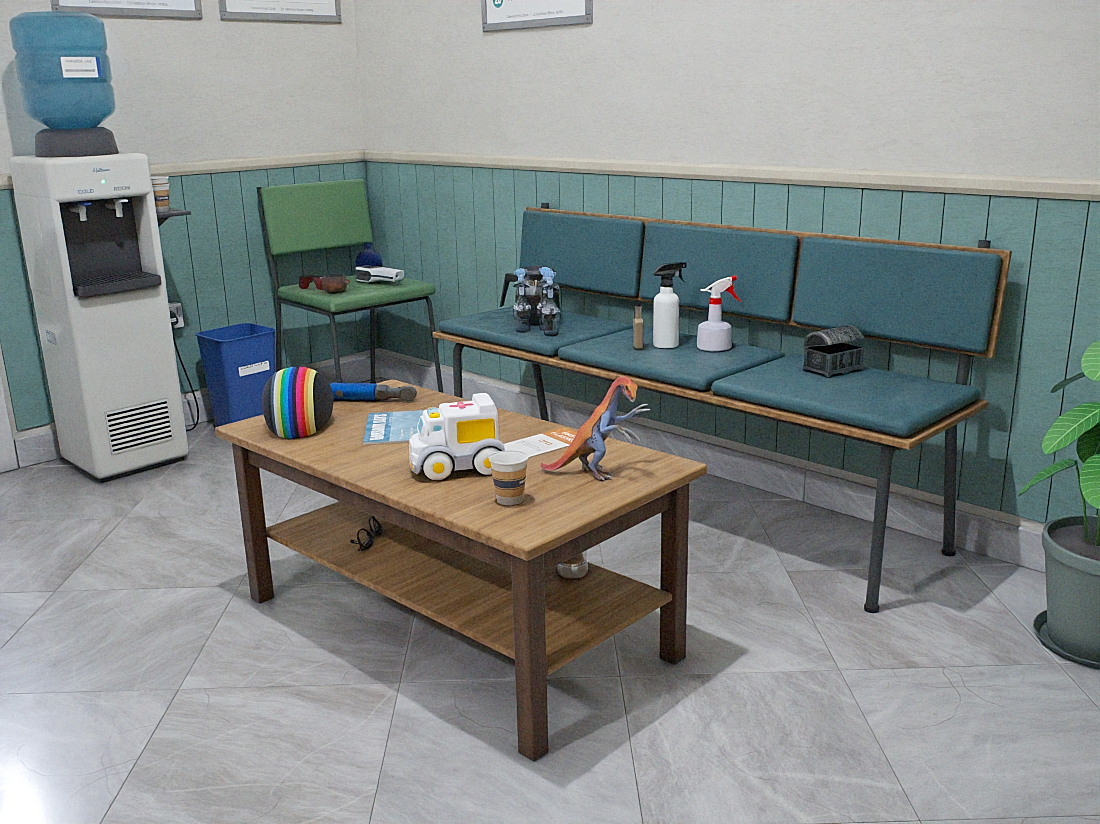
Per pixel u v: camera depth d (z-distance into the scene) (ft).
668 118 9.839
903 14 8.011
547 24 10.603
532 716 5.944
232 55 11.886
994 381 8.144
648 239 9.908
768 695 6.644
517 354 9.734
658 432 10.799
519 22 10.877
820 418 7.561
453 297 12.767
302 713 6.571
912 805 5.609
